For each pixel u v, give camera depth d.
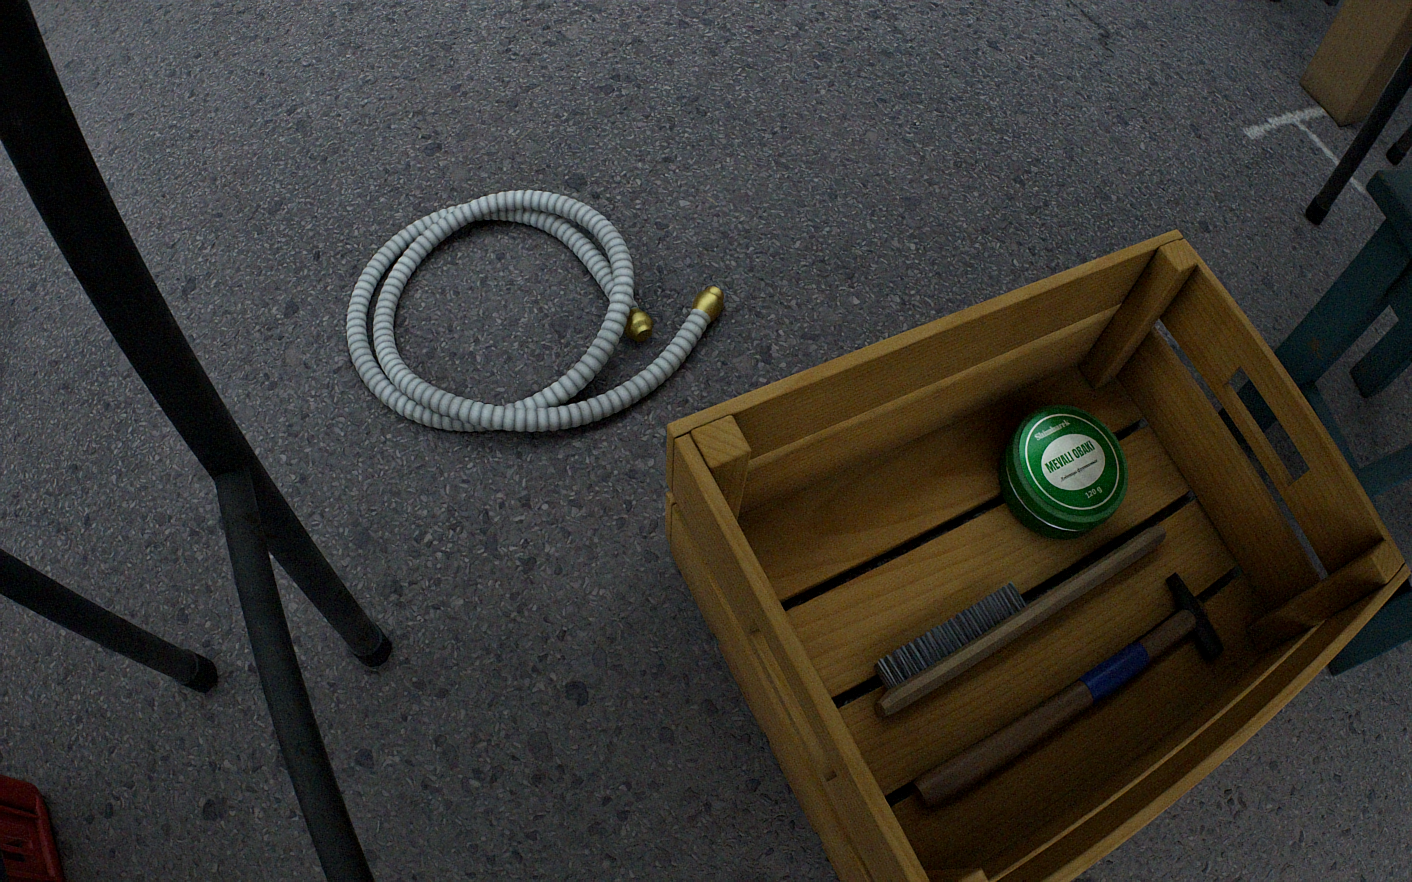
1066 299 0.535
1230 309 0.516
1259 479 0.547
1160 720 0.534
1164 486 0.624
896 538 0.595
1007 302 0.501
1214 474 0.586
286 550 0.375
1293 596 0.534
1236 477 0.563
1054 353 0.614
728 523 0.426
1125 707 0.539
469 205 0.702
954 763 0.506
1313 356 0.541
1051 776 0.516
